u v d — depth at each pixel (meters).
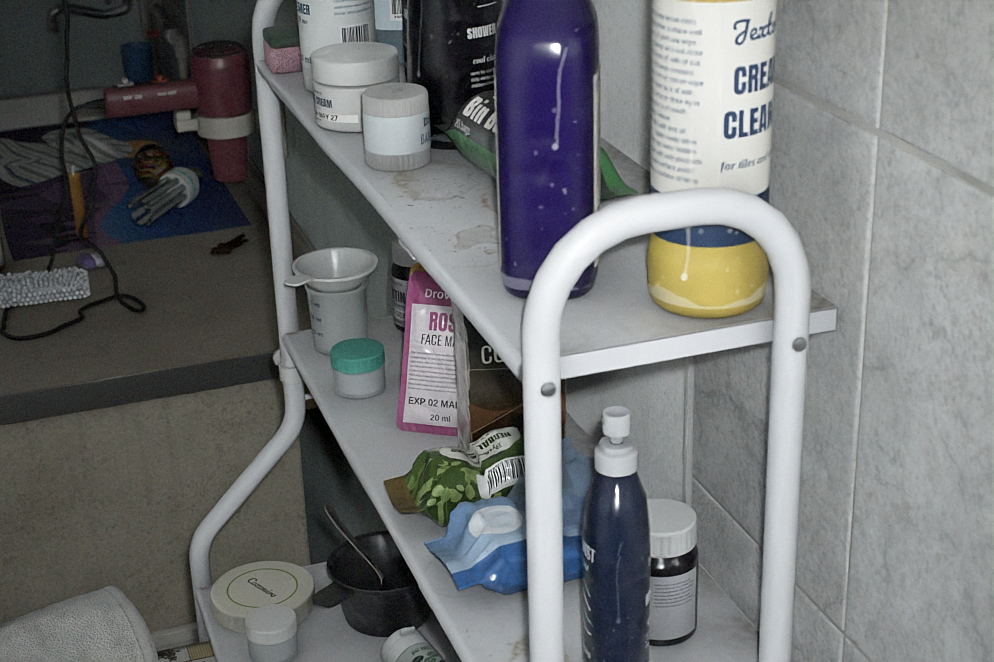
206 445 2.147
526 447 0.841
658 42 0.831
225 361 2.096
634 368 1.229
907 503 0.863
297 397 1.531
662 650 1.036
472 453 1.200
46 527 2.116
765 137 0.845
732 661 1.023
